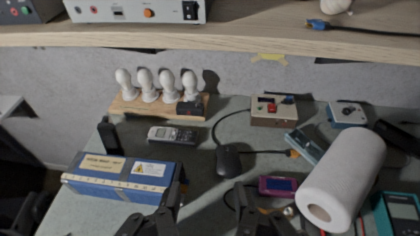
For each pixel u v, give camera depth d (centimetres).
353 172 37.7
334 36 25.1
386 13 31.2
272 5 32.1
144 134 59.2
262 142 57.2
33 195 108.4
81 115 89.3
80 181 41.6
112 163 44.6
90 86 75.4
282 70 61.9
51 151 120.1
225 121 62.5
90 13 25.9
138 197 42.0
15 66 71.6
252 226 13.8
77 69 69.8
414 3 35.7
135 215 14.2
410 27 27.9
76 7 25.4
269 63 60.6
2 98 83.0
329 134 58.9
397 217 39.1
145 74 58.8
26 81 77.0
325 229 39.5
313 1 33.8
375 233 40.7
